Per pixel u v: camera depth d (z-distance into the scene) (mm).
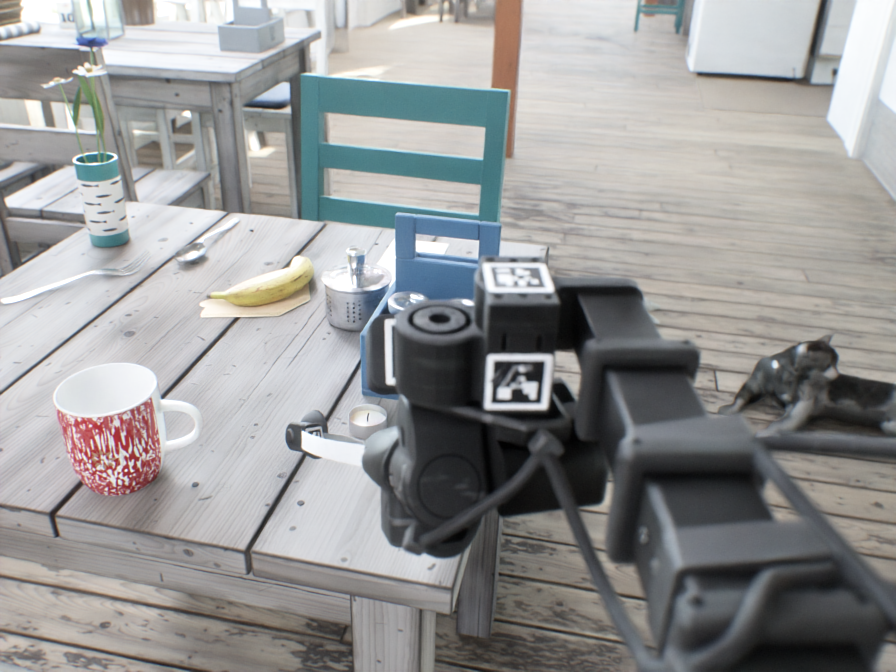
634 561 286
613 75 5964
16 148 2003
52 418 817
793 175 4004
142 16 2839
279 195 3594
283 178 3795
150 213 1309
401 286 910
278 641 1512
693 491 267
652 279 2926
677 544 244
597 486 394
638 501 281
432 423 404
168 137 3204
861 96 4287
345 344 960
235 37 2458
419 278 900
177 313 1016
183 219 1290
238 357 929
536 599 1614
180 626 1537
